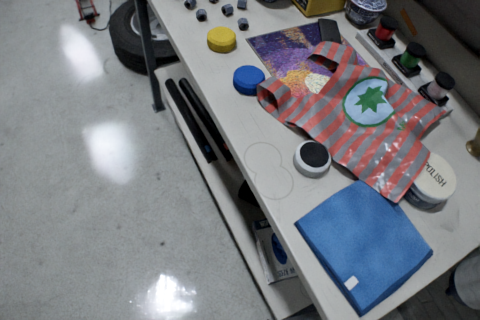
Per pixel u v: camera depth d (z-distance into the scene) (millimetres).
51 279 1297
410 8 791
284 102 672
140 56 1733
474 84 707
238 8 837
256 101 685
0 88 1764
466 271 787
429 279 527
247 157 618
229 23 803
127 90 1815
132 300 1292
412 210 590
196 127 1325
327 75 736
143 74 1881
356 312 492
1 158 1548
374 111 634
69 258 1348
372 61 781
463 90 741
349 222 557
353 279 507
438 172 570
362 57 779
